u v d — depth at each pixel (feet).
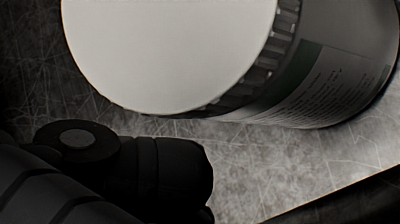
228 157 1.527
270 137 1.501
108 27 1.134
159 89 1.097
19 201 0.558
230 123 1.532
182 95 1.084
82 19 1.150
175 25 1.097
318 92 1.251
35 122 1.688
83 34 1.148
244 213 1.506
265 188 1.496
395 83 1.426
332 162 1.455
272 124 1.325
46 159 0.757
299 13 1.111
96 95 1.641
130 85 1.114
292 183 1.478
